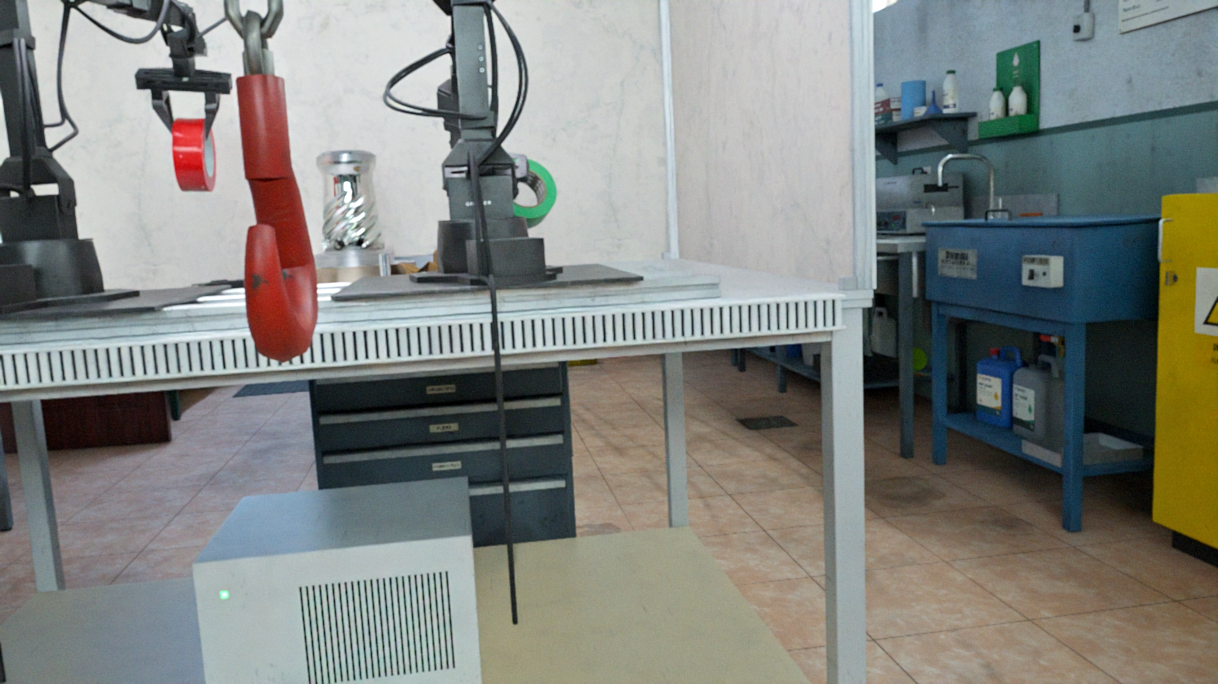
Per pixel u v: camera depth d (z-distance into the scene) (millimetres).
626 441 4231
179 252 2125
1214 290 2364
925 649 2127
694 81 2038
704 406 4904
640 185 2279
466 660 1540
